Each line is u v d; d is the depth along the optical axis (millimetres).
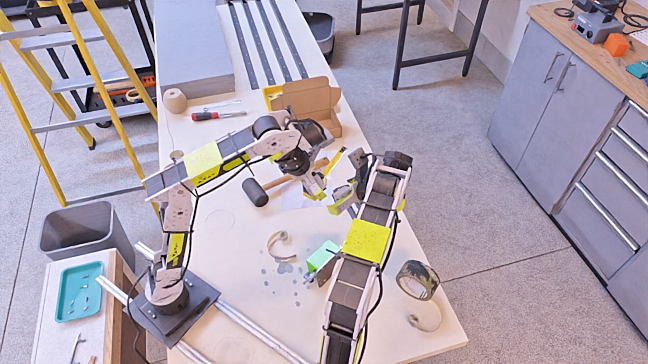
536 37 2034
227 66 1793
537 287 2050
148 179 867
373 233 754
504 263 2138
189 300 1150
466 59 3089
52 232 1913
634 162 1695
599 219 1929
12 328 1941
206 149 868
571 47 1814
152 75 3009
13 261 2173
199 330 1137
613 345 1865
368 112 2923
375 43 3503
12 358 1852
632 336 1890
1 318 1973
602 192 1880
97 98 2841
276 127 855
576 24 1819
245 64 1899
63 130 2831
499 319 1947
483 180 2505
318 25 3196
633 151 1662
